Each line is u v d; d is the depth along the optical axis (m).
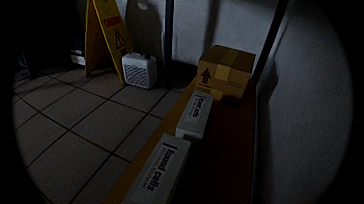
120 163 0.634
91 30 0.969
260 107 0.750
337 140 0.193
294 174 0.282
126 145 0.709
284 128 0.406
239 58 0.617
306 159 0.260
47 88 1.003
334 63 0.247
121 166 0.623
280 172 0.343
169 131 0.486
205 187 0.356
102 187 0.545
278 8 0.594
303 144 0.288
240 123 0.541
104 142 0.709
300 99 0.361
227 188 0.356
